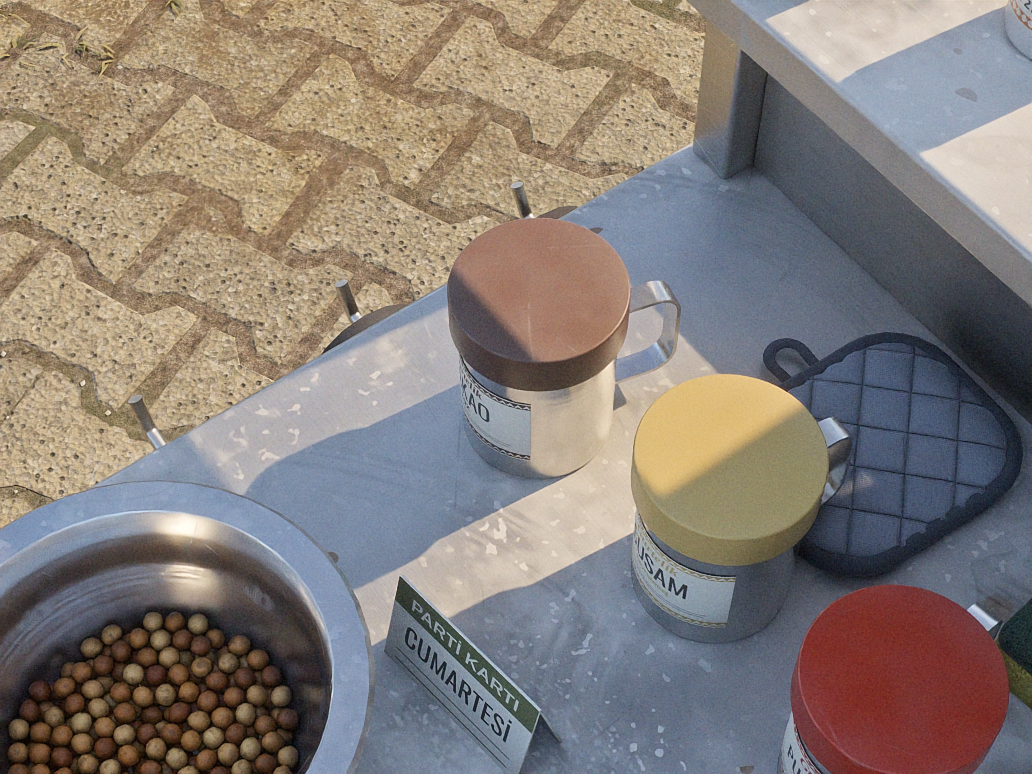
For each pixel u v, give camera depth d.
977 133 0.544
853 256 0.909
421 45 2.208
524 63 2.188
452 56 2.196
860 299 0.897
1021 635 0.754
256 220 2.047
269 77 2.177
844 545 0.804
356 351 0.880
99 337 1.952
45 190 2.075
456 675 0.749
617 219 0.927
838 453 0.792
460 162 2.095
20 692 0.757
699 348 0.880
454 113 2.142
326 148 2.112
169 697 0.755
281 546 0.734
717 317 0.891
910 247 0.861
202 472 0.840
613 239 0.920
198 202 2.065
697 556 0.718
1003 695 0.662
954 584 0.804
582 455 0.831
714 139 0.926
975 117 0.548
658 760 0.757
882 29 0.570
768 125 0.913
